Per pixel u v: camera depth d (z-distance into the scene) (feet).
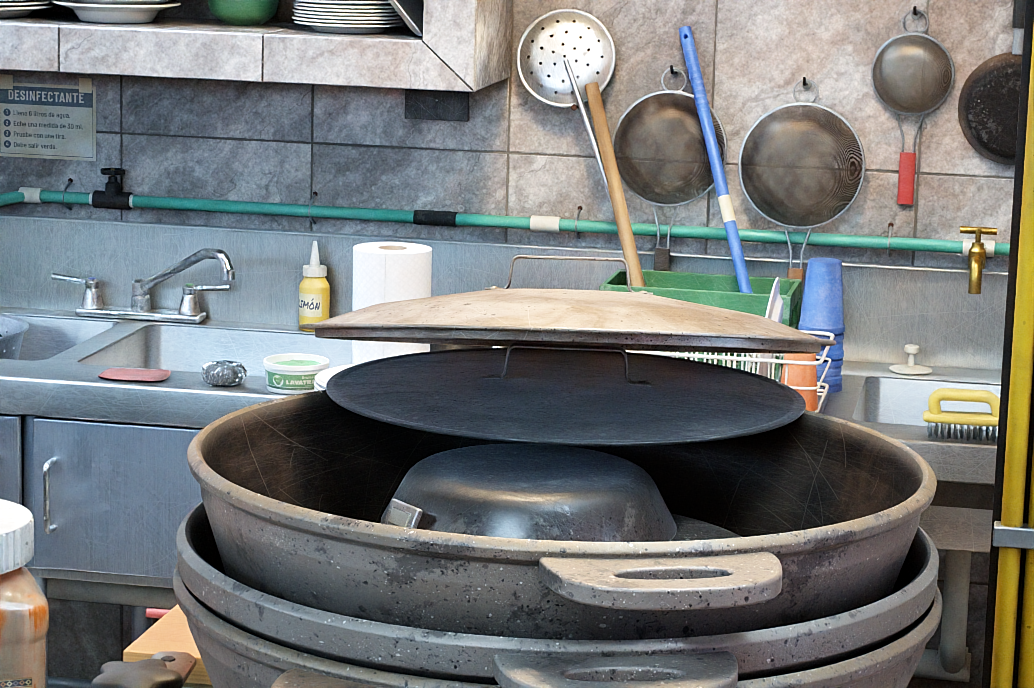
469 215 14.882
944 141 14.393
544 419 7.461
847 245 14.482
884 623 6.594
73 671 16.021
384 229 15.115
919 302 14.527
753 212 14.673
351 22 14.106
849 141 14.495
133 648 9.130
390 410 7.583
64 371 13.775
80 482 13.595
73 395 13.454
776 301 13.135
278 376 13.335
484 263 14.977
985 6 14.216
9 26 14.300
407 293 13.229
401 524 7.216
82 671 16.009
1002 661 8.356
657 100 14.494
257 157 15.186
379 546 6.286
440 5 13.807
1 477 13.678
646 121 14.443
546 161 14.853
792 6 14.420
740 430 7.490
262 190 15.217
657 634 6.305
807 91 14.490
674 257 14.752
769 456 7.884
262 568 6.642
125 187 15.380
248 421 7.565
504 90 14.826
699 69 14.428
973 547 13.097
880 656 6.570
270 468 7.637
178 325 15.194
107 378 13.552
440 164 14.978
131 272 15.411
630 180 14.555
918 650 6.881
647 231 14.681
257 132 15.159
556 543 6.172
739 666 6.292
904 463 7.320
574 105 14.462
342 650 6.340
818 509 7.699
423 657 6.245
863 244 14.457
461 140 14.928
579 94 14.529
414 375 8.032
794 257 14.674
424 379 7.964
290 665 6.434
